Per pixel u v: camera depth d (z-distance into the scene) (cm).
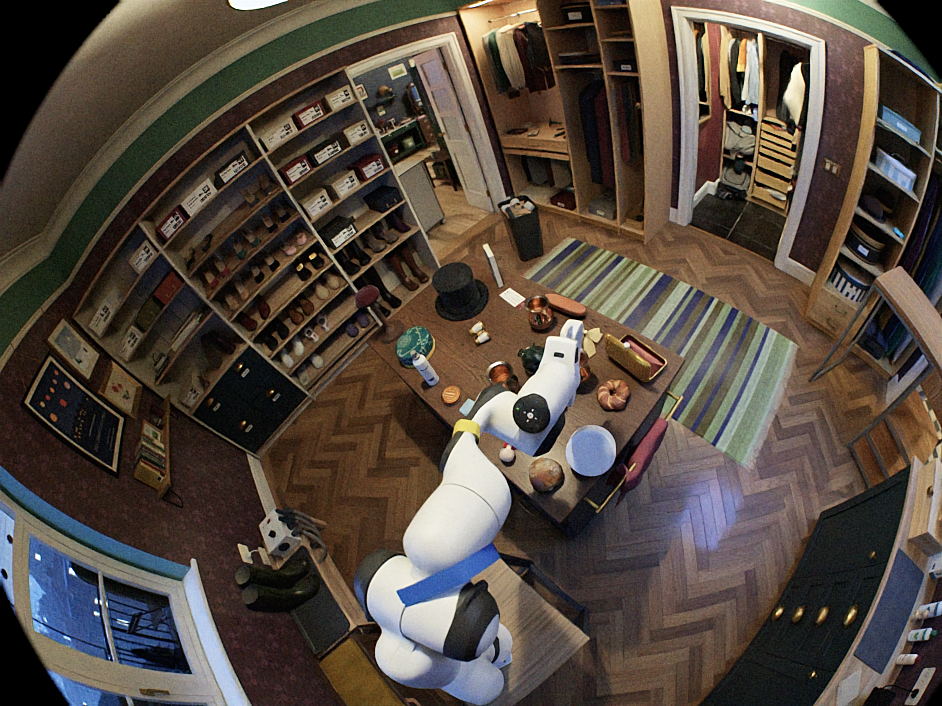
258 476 227.7
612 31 136.0
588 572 150.5
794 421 154.7
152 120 76.7
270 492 227.0
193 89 87.2
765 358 182.3
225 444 214.1
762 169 240.7
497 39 182.3
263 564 152.4
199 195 122.8
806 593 82.7
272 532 150.3
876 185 88.8
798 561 113.0
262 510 198.8
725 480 153.7
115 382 110.5
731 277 226.7
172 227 119.6
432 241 358.7
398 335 144.5
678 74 156.0
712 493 152.7
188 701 40.0
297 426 258.2
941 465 34.2
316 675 107.6
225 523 148.2
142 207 108.6
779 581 112.2
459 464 48.5
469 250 327.3
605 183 245.7
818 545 99.3
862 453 118.7
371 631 154.2
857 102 57.9
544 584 152.7
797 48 101.3
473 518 40.0
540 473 90.7
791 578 104.7
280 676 88.6
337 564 182.9
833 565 75.8
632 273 253.5
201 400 184.4
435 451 212.4
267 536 152.1
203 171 131.8
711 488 154.3
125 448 97.6
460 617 33.1
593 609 139.0
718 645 106.8
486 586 39.9
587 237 293.8
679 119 191.2
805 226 170.2
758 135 207.9
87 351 88.7
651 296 235.7
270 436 248.9
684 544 143.5
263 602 114.5
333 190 194.4
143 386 142.5
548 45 163.2
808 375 165.2
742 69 155.6
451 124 283.6
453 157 330.3
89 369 86.9
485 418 62.1
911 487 46.3
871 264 110.6
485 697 44.7
